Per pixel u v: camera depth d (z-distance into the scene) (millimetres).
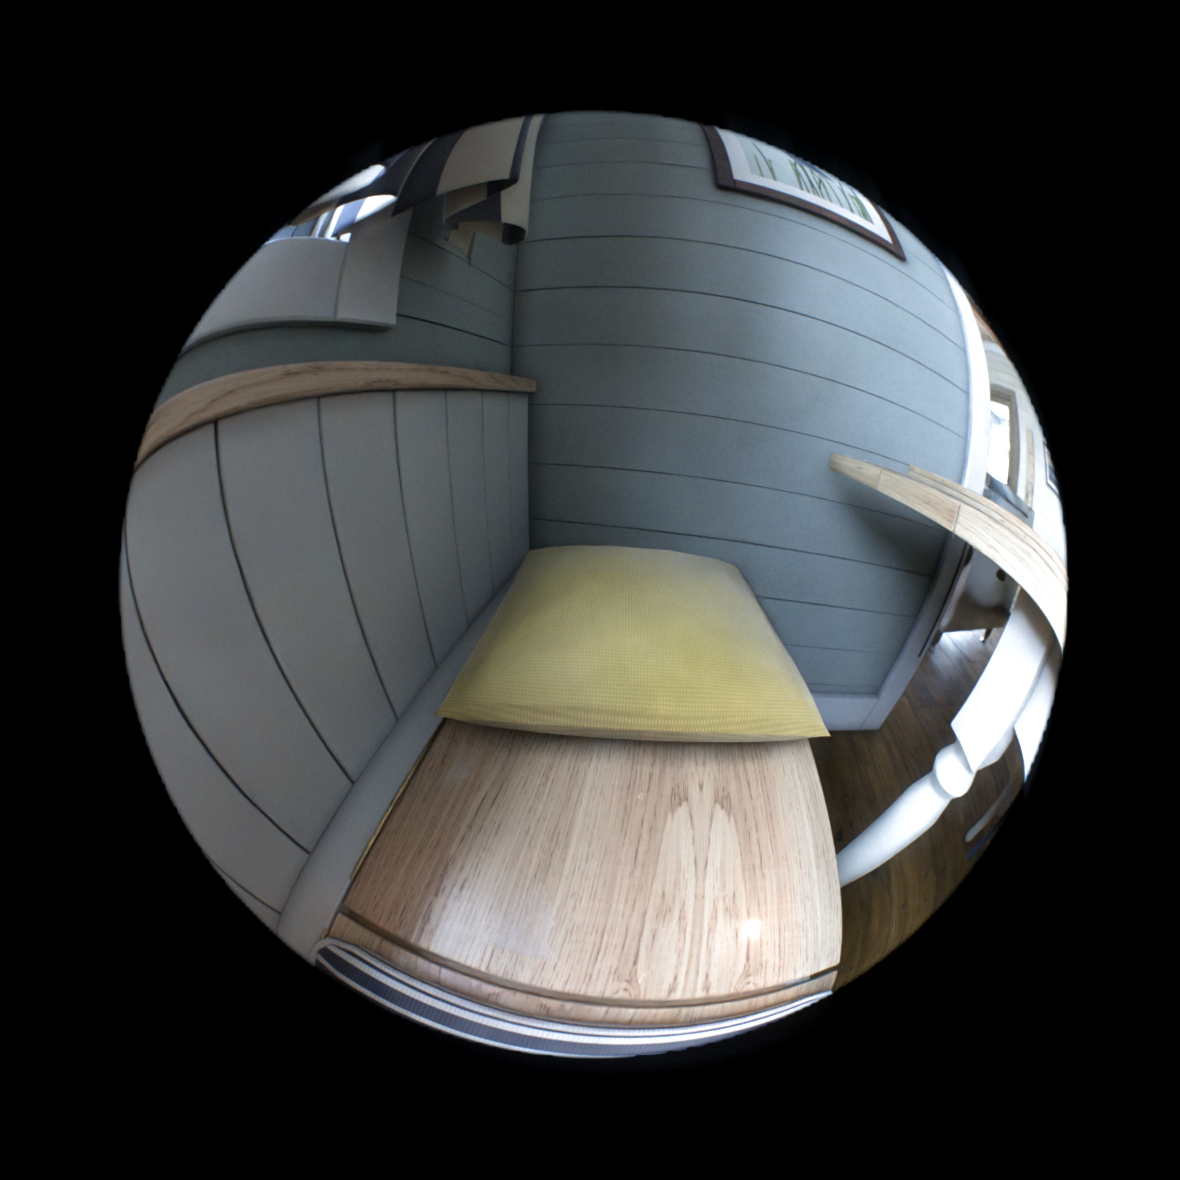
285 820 166
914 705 908
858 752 783
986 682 173
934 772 214
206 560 122
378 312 236
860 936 288
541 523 756
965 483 484
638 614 373
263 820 141
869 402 503
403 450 311
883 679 780
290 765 188
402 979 90
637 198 392
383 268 211
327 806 222
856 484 586
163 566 85
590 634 352
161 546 81
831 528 640
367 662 296
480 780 300
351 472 247
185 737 89
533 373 610
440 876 207
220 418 110
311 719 221
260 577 171
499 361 556
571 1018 101
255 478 153
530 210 429
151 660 69
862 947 248
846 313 427
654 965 150
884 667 762
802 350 494
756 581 728
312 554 219
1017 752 466
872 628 720
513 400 550
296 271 118
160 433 52
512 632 369
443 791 283
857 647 752
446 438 383
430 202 220
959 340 327
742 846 242
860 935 291
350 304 198
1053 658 71
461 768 310
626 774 318
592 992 128
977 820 373
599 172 359
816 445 573
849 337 452
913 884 342
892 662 751
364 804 250
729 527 686
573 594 406
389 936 151
